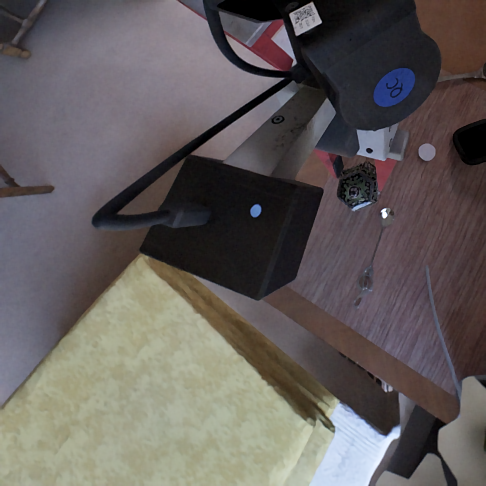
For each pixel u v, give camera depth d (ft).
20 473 1.754
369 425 1.987
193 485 1.744
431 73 0.469
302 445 1.807
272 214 0.406
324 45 0.332
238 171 0.439
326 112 0.619
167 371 1.884
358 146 0.773
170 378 1.875
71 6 4.666
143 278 1.992
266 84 4.321
